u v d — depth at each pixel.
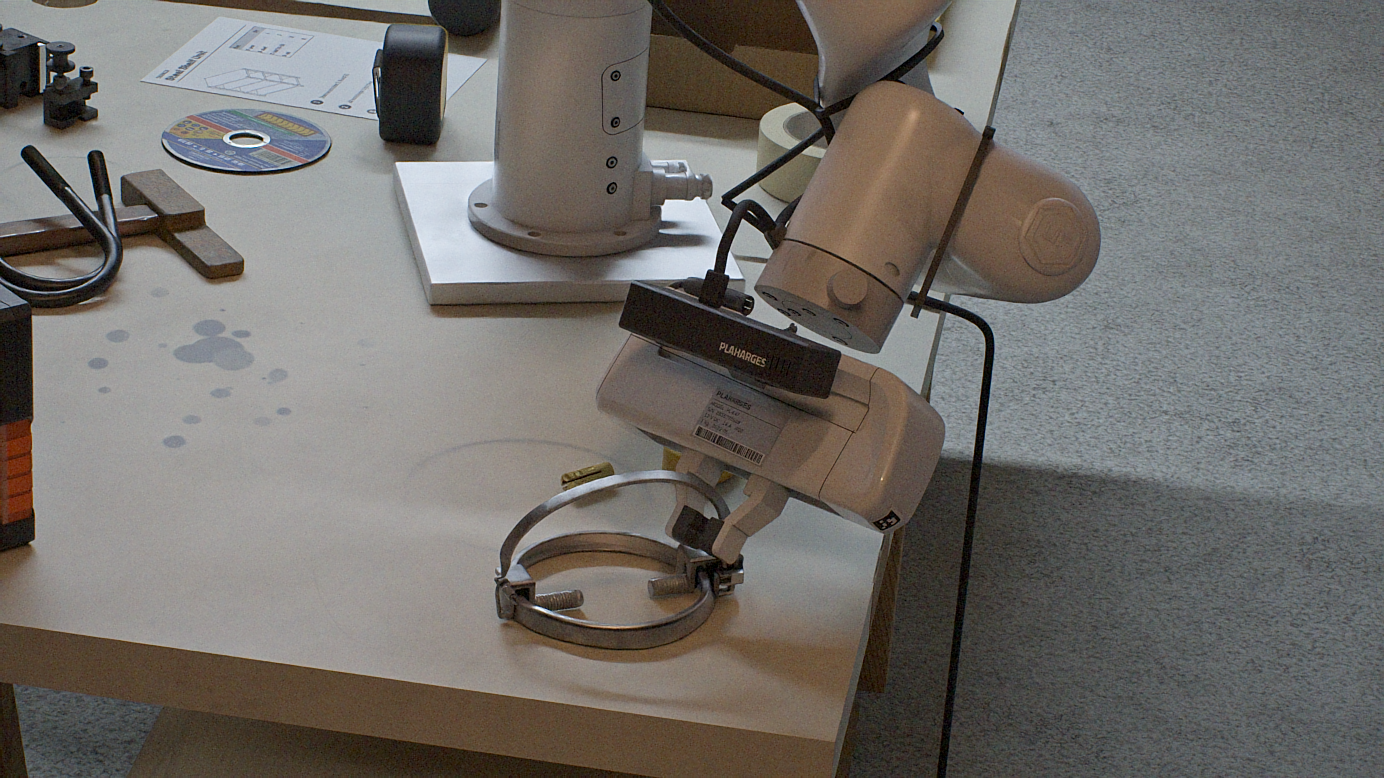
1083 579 3.585
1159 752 3.289
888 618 3.340
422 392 2.091
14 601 1.834
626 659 1.824
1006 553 3.625
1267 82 4.949
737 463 1.856
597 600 1.878
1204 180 4.597
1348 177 4.642
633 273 2.228
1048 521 3.696
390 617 1.846
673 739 1.778
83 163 2.372
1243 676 3.428
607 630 1.828
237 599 1.852
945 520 3.682
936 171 1.869
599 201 2.250
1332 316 4.228
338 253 2.266
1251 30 5.143
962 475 3.778
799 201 1.895
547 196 2.244
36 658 1.819
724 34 2.624
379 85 2.458
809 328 1.921
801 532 1.963
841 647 1.850
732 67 1.920
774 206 2.386
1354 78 4.988
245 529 1.922
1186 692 3.393
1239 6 5.237
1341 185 4.614
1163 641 3.480
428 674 1.796
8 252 2.219
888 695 3.349
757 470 1.847
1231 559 3.646
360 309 2.190
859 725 3.296
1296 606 3.564
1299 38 5.126
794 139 2.394
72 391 2.060
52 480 1.958
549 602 1.855
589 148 2.231
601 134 2.229
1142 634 3.490
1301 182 4.614
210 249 2.234
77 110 2.441
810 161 2.370
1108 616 3.519
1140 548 3.655
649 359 1.911
